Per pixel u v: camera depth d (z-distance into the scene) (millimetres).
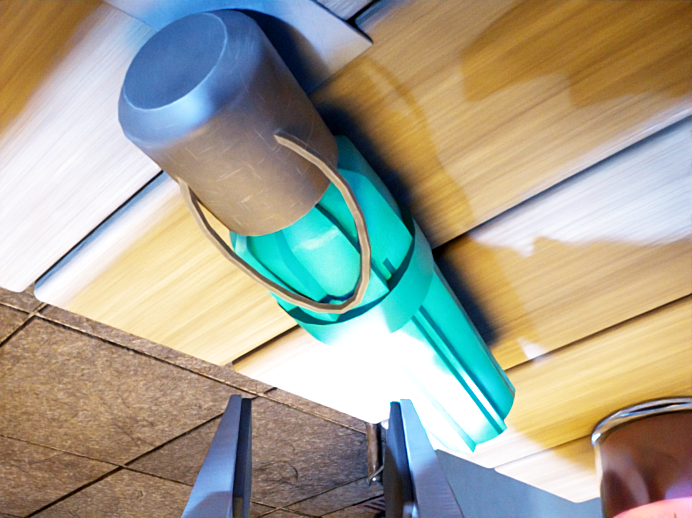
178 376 1633
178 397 1714
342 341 304
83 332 1480
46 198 309
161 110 216
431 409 358
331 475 2125
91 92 261
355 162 263
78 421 1804
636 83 258
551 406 484
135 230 330
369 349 313
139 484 2154
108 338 1492
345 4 232
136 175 300
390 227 275
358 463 2056
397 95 266
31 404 1722
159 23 234
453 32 241
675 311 388
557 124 277
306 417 1814
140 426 1837
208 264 353
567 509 1077
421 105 270
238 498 163
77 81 256
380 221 271
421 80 260
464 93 265
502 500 1148
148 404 1740
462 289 373
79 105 266
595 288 371
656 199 313
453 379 343
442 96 266
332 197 257
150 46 226
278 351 422
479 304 384
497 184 307
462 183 307
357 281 278
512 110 272
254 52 213
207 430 1864
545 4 230
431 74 257
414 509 162
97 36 240
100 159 291
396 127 280
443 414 363
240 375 1635
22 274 354
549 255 349
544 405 482
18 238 331
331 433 1892
